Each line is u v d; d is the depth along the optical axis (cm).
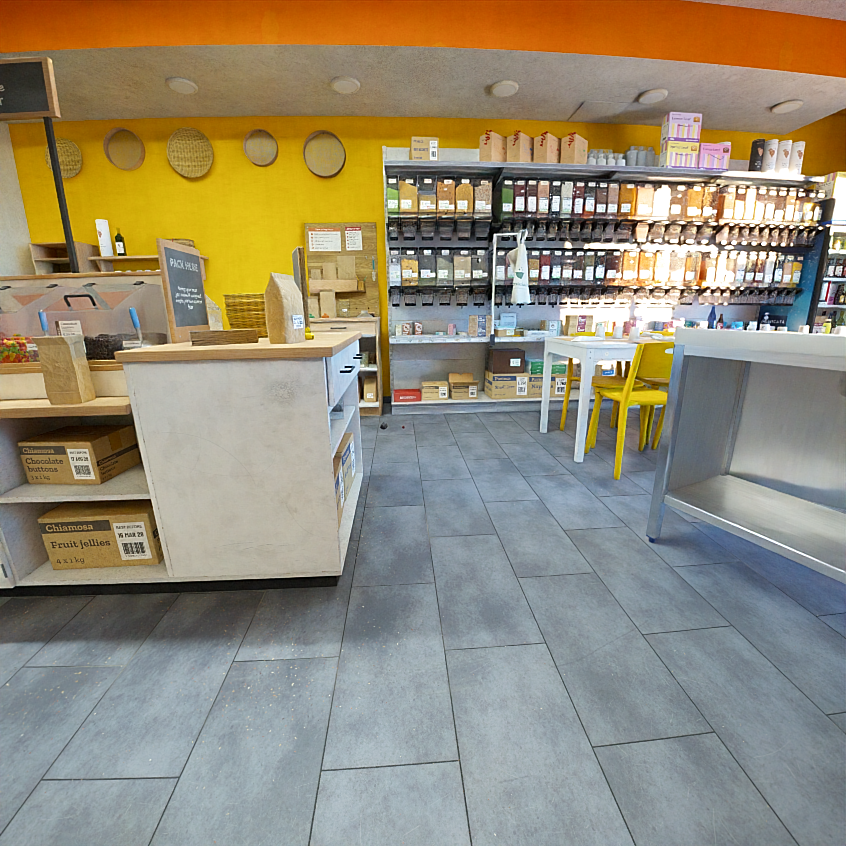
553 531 173.4
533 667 106.4
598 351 232.0
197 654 111.0
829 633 113.3
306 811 74.5
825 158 386.6
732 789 75.9
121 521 128.9
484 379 417.2
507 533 172.5
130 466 140.9
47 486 126.0
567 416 362.0
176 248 134.1
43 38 238.7
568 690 99.4
